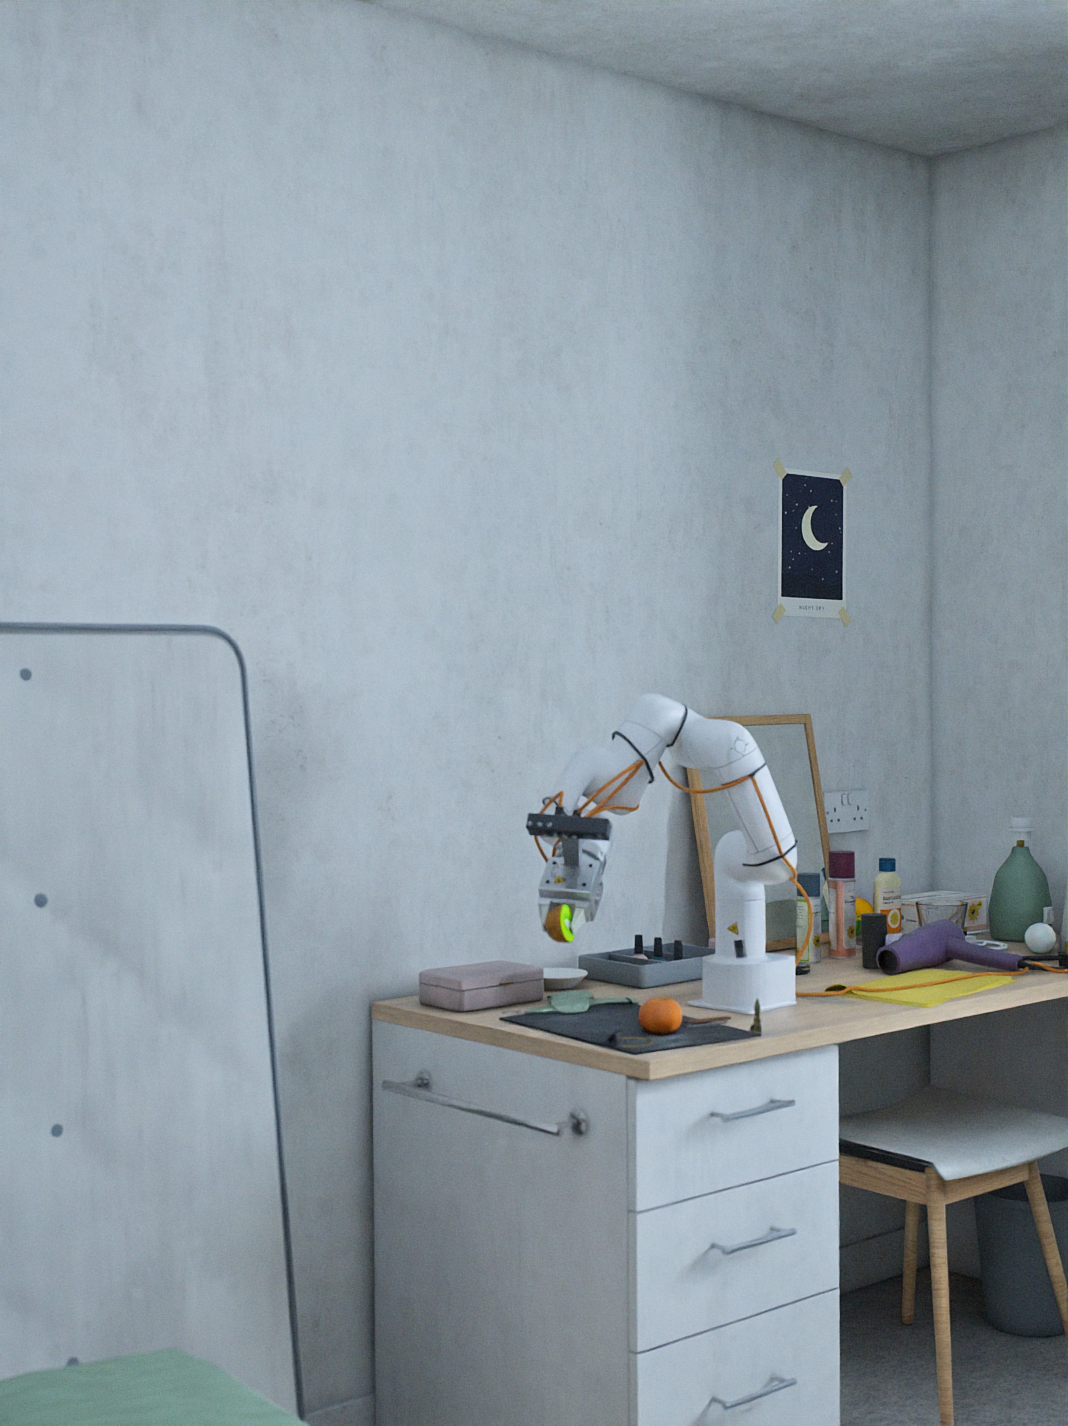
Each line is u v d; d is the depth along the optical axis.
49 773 2.537
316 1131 3.115
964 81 3.603
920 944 3.426
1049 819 3.943
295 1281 3.091
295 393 3.076
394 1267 3.127
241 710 2.748
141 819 2.623
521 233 3.385
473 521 3.319
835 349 3.944
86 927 2.553
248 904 2.719
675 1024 2.826
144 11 2.891
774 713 3.831
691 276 3.666
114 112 2.860
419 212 3.236
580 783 2.948
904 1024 3.036
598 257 3.507
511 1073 2.893
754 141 3.778
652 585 3.605
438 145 3.262
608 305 3.524
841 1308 3.874
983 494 4.053
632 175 3.561
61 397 2.808
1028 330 3.961
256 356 3.027
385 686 3.198
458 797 3.303
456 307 3.290
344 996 3.149
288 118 3.062
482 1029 2.944
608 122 3.520
